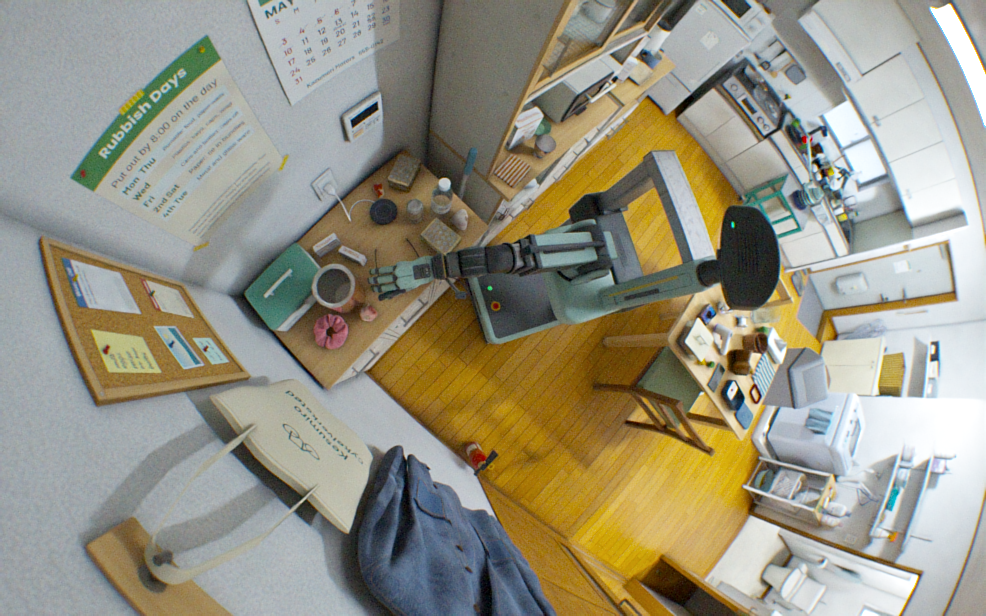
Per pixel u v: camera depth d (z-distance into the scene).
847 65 0.920
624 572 1.995
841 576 1.485
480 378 1.933
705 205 2.462
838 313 2.711
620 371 2.121
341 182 0.964
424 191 1.095
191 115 0.347
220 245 0.671
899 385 1.617
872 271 2.054
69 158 0.177
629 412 2.109
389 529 0.456
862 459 1.523
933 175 0.774
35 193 0.141
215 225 0.604
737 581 2.250
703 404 2.255
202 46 0.264
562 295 1.114
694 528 2.158
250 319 0.878
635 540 2.037
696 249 0.818
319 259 1.004
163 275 0.530
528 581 0.624
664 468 2.133
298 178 0.763
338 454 0.555
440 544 0.543
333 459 0.530
